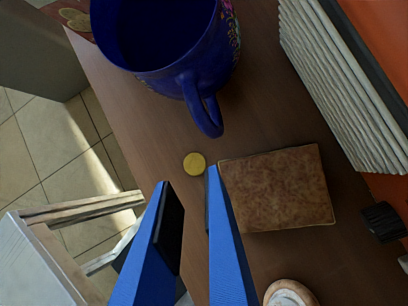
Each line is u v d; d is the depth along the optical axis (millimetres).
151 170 302
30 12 918
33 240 453
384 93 108
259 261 259
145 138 306
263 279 257
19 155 1528
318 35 142
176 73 187
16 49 968
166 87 205
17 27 886
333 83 157
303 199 218
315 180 217
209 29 162
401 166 127
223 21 184
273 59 264
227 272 61
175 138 294
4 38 905
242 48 275
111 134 1332
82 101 1401
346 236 236
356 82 126
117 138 318
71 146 1410
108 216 1314
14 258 454
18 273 449
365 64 111
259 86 267
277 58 263
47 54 1052
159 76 187
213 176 98
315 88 199
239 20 277
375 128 131
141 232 86
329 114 197
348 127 172
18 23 874
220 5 174
